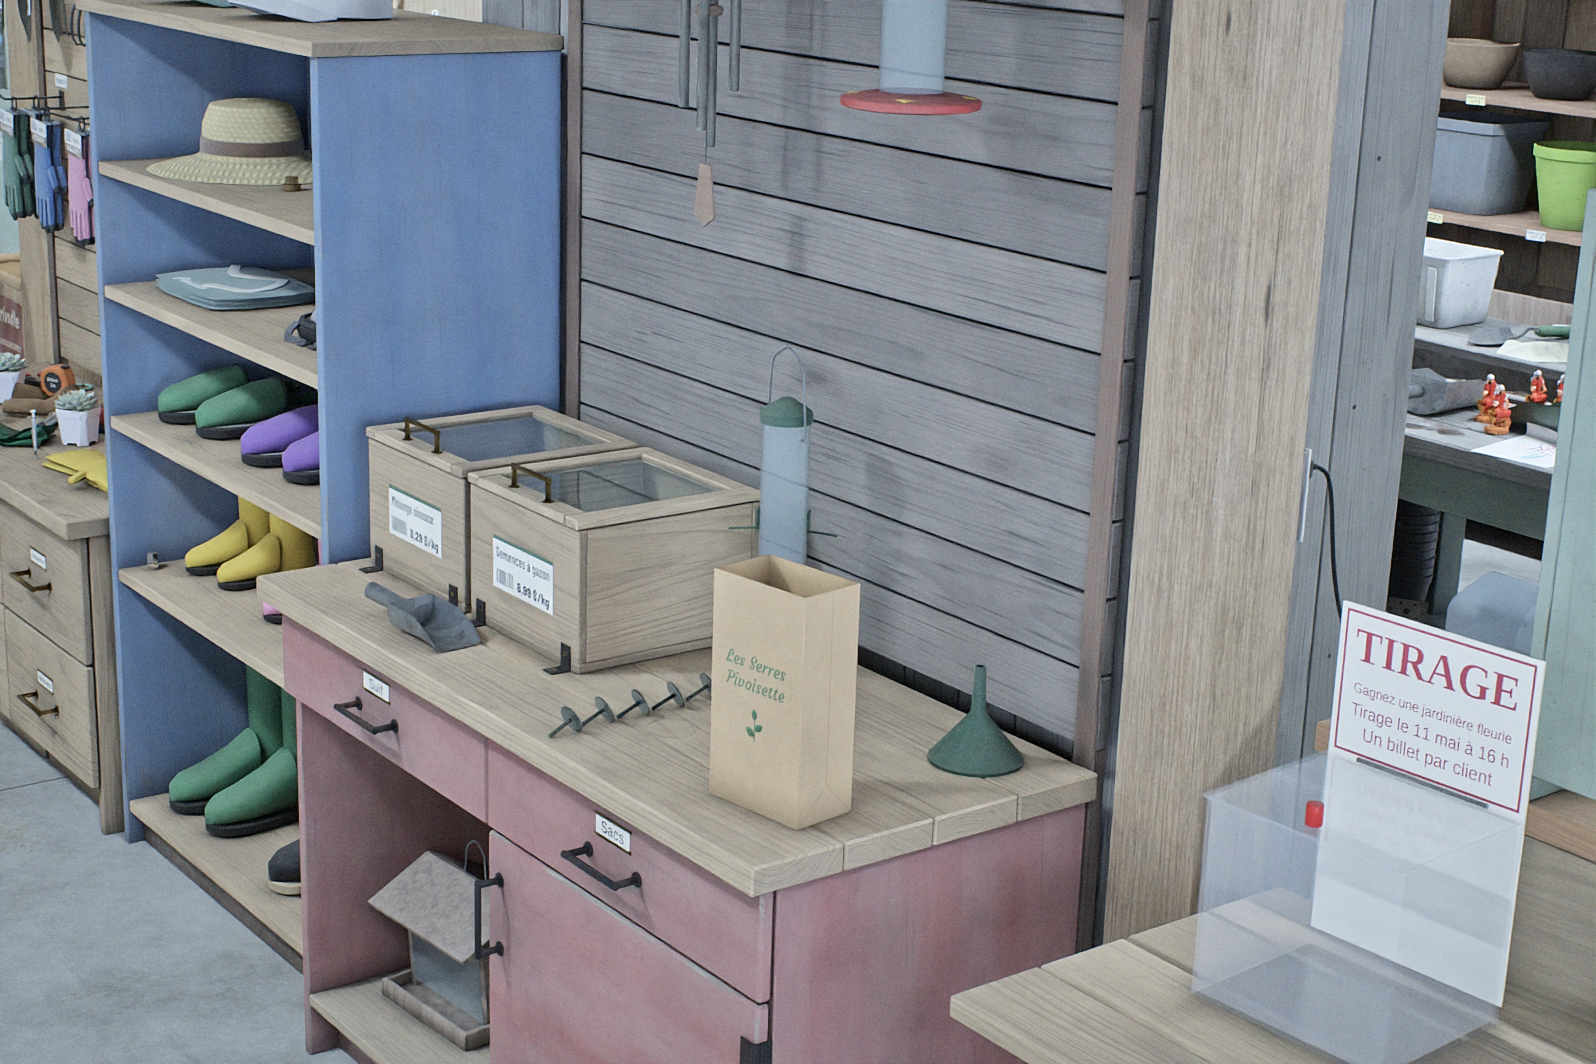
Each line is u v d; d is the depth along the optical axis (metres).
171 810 4.593
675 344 3.630
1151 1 2.757
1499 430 4.376
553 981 3.157
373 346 3.719
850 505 3.345
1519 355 5.054
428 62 3.658
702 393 3.592
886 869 2.842
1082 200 2.890
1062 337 2.952
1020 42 2.936
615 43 3.642
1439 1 3.056
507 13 4.060
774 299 3.414
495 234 3.801
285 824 4.547
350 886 3.854
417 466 3.564
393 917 3.767
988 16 2.975
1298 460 2.831
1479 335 5.192
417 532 3.594
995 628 3.133
